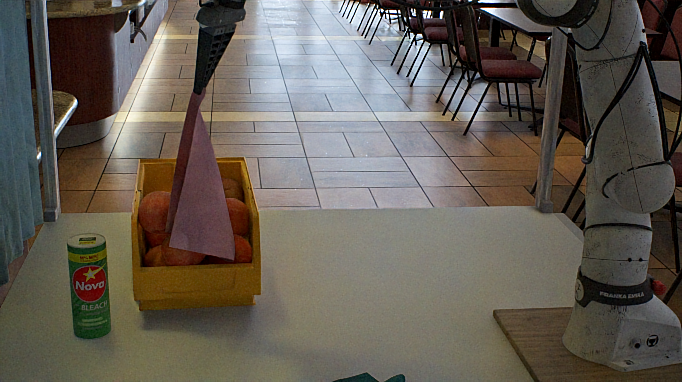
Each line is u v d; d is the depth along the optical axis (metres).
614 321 1.506
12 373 1.475
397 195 5.032
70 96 3.165
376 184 5.209
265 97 7.260
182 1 13.017
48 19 5.370
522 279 1.894
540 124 6.542
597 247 1.499
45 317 1.668
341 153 5.794
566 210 4.710
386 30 10.874
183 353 1.556
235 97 7.231
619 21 1.366
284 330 1.648
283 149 5.845
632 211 1.399
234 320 1.680
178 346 1.579
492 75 6.210
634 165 1.371
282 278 1.866
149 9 8.374
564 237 2.132
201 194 1.580
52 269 1.875
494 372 1.524
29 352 1.542
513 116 6.883
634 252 1.480
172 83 7.672
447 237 2.112
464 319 1.710
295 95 7.359
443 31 7.740
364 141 6.084
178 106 6.889
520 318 1.687
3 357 1.523
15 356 1.528
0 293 2.873
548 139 2.257
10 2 1.867
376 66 8.655
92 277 1.554
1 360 1.513
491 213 2.278
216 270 1.642
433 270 1.926
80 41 5.523
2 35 1.859
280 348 1.583
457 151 5.915
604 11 1.365
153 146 5.829
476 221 2.219
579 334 1.553
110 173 5.267
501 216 2.259
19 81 1.987
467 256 2.005
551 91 2.218
